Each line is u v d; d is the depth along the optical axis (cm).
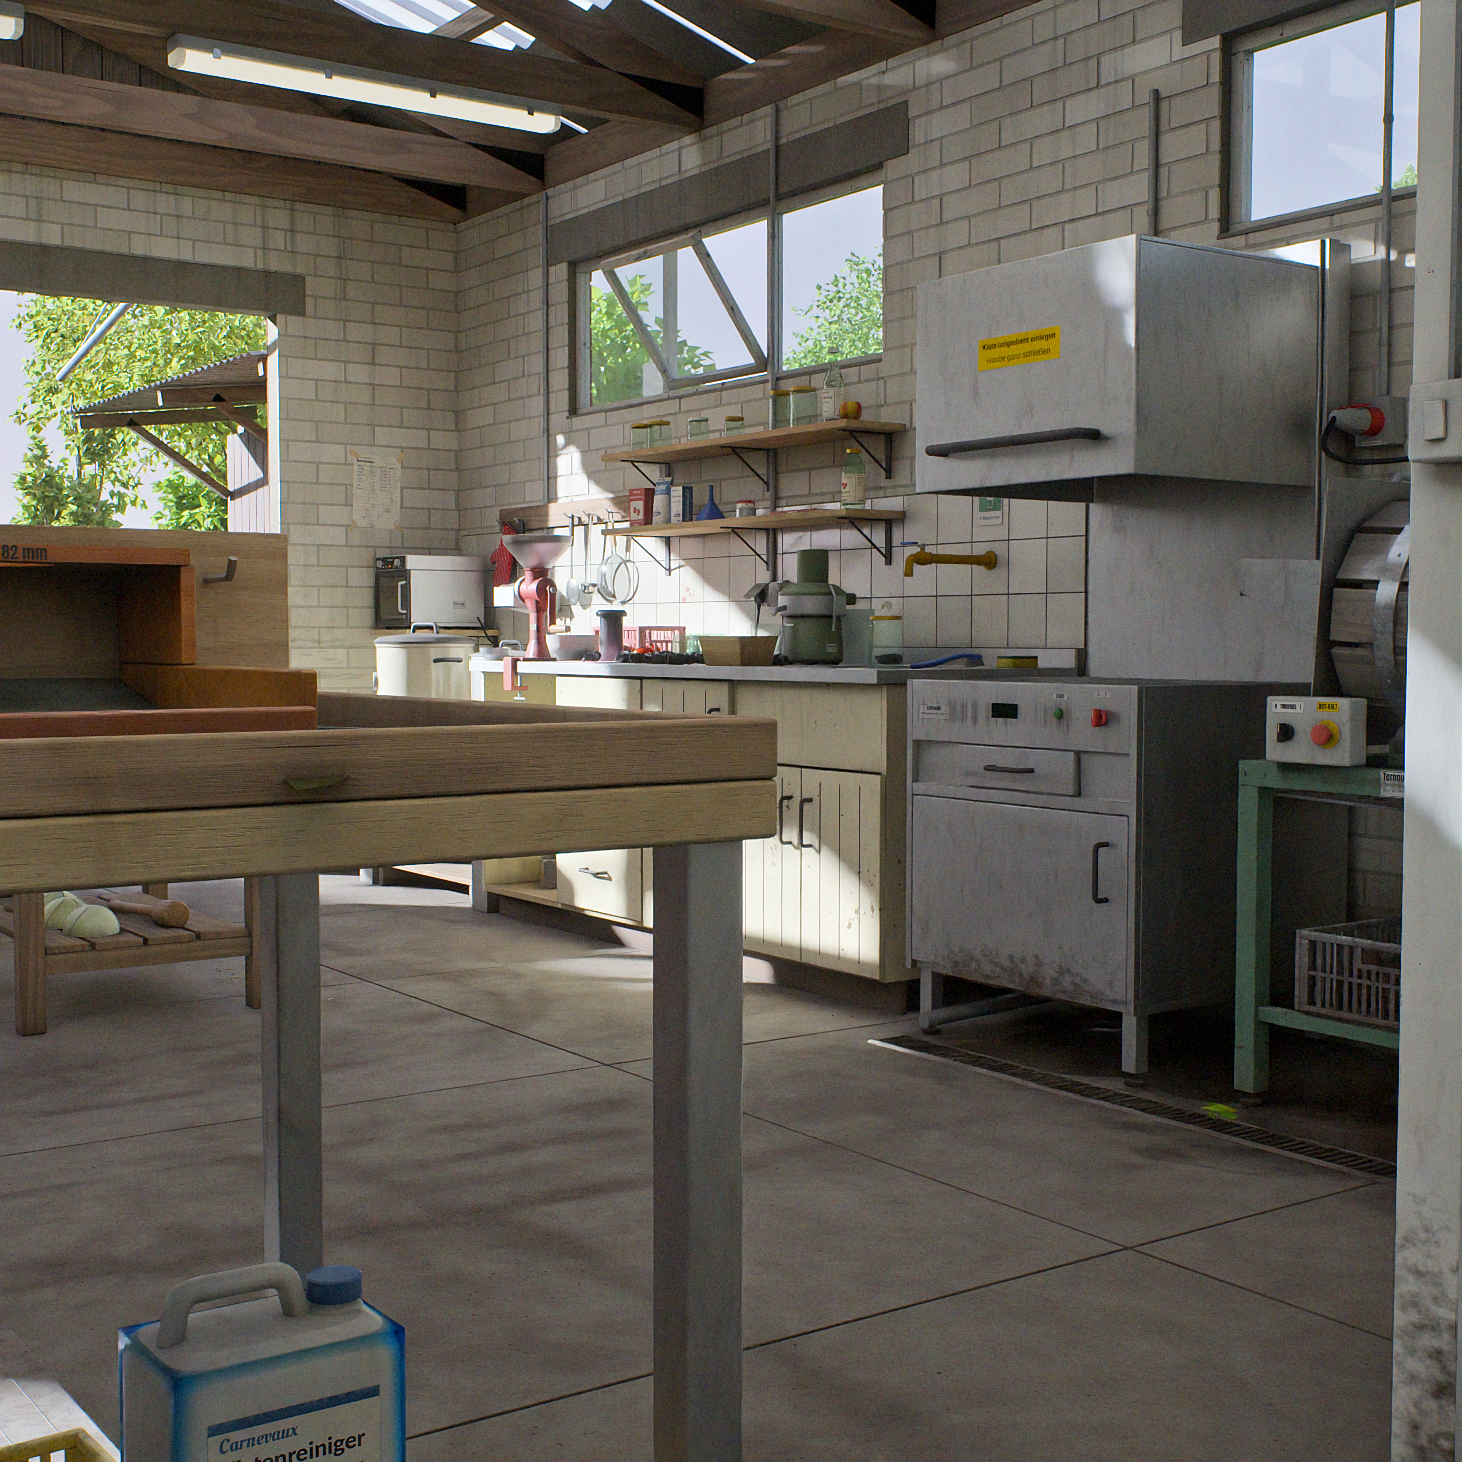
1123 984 405.0
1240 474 418.1
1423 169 197.0
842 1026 471.6
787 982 524.5
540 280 749.5
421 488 801.1
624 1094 401.3
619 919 583.9
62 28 710.6
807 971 516.9
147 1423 143.1
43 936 460.6
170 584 144.8
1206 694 411.7
